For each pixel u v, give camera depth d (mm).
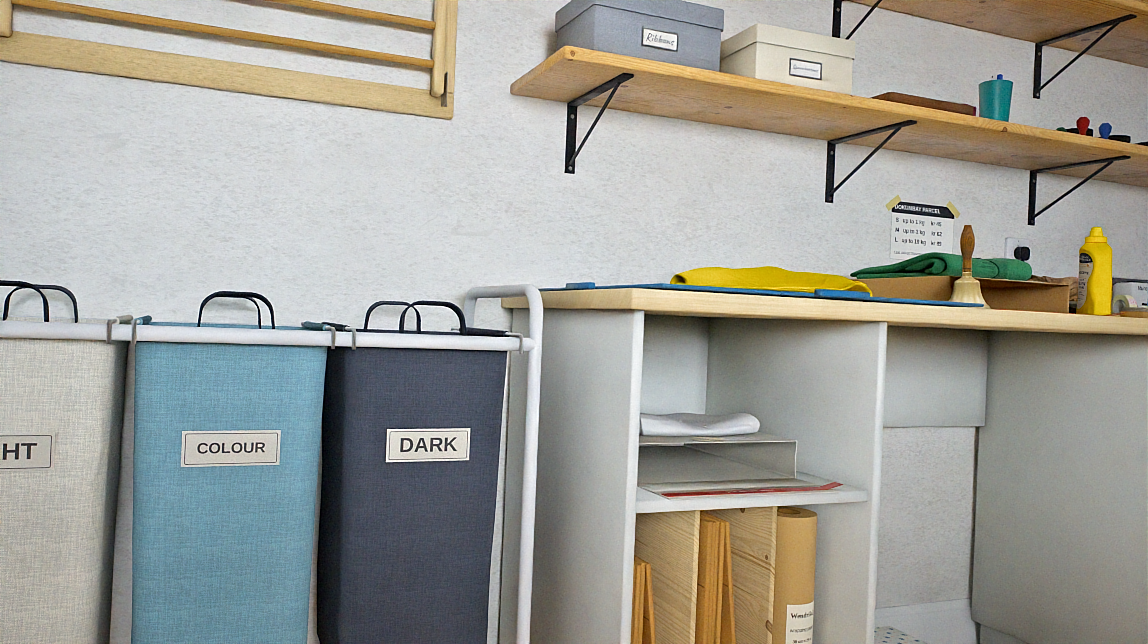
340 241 1697
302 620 1310
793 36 1774
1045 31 2309
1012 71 2377
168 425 1222
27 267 1496
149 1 1561
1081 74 2480
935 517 2298
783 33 1765
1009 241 2371
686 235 1994
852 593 1525
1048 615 2114
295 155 1662
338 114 1691
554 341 1595
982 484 2305
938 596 2307
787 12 2090
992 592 2263
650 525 1561
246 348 1256
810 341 1656
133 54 1535
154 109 1567
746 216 2055
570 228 1883
